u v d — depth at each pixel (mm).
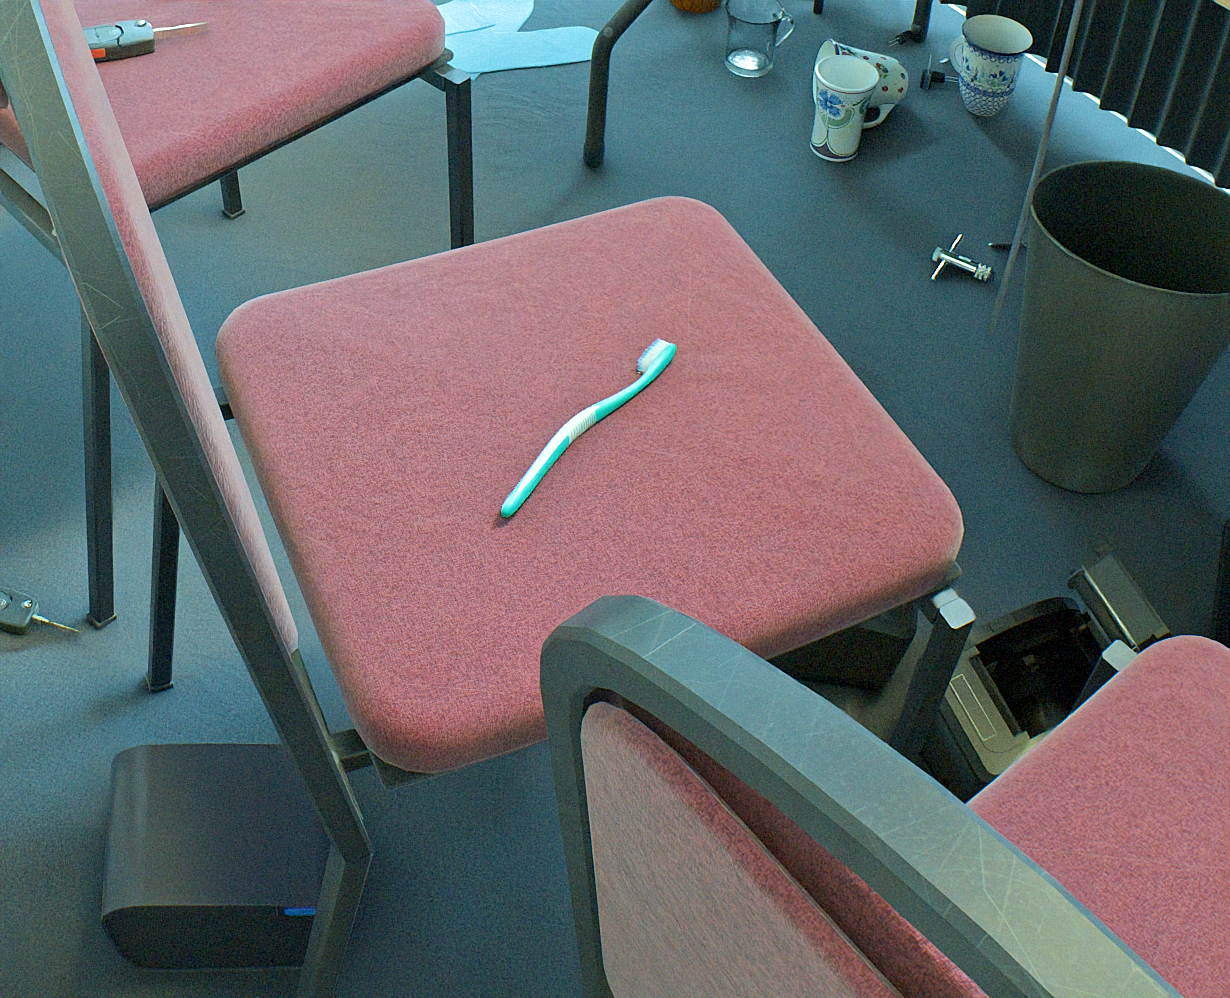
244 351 990
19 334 1700
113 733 1228
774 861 286
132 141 1206
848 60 1866
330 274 1760
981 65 1873
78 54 597
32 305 1743
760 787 259
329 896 742
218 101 1248
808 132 1928
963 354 1540
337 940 768
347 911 750
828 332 1598
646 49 2133
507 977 996
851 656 1160
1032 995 186
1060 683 1112
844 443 864
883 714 1162
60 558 1409
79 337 1691
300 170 1942
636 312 982
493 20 2225
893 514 811
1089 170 1352
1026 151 1845
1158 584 1225
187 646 1309
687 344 952
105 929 975
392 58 1314
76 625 1336
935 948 251
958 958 206
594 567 803
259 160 1967
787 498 830
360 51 1305
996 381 1497
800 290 1663
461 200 1418
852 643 1151
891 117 1940
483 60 2127
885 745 243
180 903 952
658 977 399
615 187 1862
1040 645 1106
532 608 784
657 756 310
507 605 787
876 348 1566
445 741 727
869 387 1516
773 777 251
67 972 1022
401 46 1319
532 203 1848
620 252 1042
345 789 677
